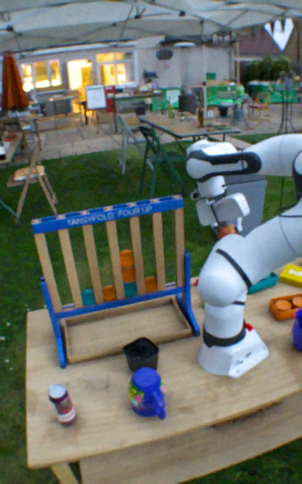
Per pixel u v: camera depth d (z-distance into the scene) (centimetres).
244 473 120.7
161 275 110.6
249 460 125.6
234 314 89.8
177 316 122.9
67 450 78.2
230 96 786.6
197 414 86.4
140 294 111.6
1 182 516.8
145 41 1295.8
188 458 115.1
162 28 515.7
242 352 97.0
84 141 754.1
